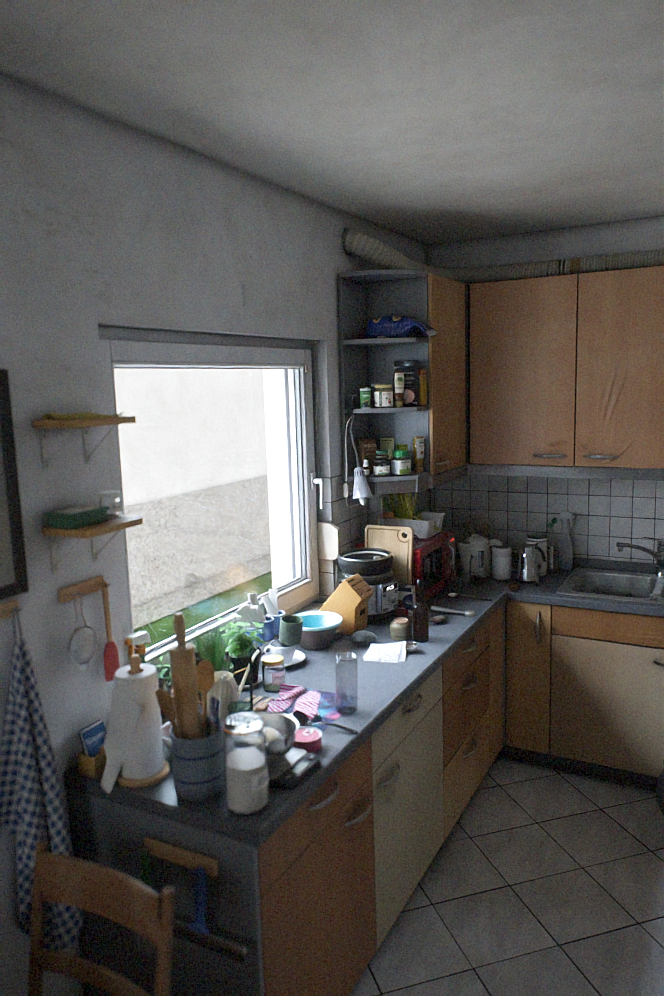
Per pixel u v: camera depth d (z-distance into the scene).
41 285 1.808
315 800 1.920
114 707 1.844
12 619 1.743
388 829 2.357
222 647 2.286
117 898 1.546
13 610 1.742
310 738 2.010
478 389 3.640
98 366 1.979
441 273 3.617
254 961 1.720
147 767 1.862
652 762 3.262
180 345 2.342
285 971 1.823
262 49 1.606
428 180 2.694
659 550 3.554
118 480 2.131
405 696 2.385
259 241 2.611
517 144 2.314
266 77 1.751
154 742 1.869
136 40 1.548
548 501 3.878
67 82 1.748
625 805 3.232
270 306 2.690
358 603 2.843
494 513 4.021
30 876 1.818
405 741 2.453
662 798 2.933
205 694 1.872
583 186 2.857
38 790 1.762
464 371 3.623
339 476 3.209
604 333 3.336
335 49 1.617
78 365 1.919
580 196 3.014
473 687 3.099
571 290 3.375
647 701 3.234
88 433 1.958
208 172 2.348
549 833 3.050
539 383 3.500
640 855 2.897
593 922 2.552
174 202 2.215
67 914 1.795
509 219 3.404
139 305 2.104
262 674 2.543
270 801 1.769
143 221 2.104
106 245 1.986
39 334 1.809
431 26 1.527
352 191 2.813
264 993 1.744
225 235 2.439
